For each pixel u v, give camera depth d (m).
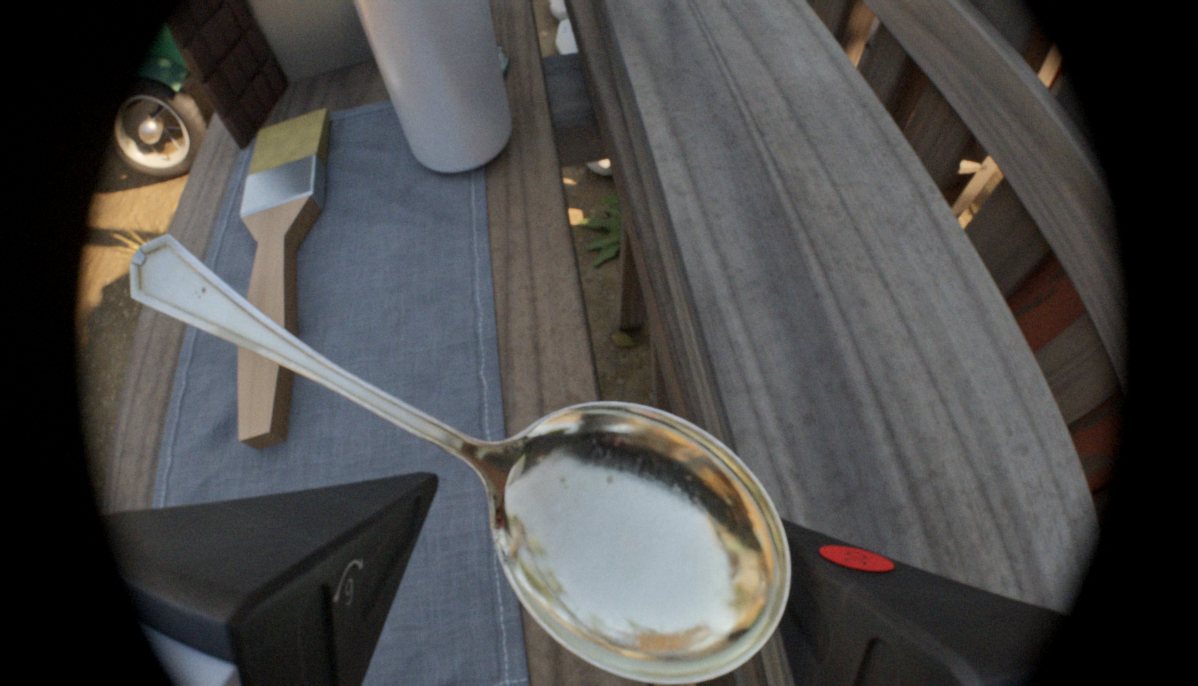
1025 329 0.401
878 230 0.195
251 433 0.196
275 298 0.228
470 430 0.209
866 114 0.230
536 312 0.237
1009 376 0.162
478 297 0.241
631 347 1.071
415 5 0.192
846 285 0.182
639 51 0.257
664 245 0.208
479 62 0.231
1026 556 0.133
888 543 0.139
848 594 0.059
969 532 0.138
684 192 0.206
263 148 0.285
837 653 0.059
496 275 0.248
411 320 0.236
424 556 0.185
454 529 0.190
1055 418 0.154
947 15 0.361
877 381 0.163
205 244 0.268
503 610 0.176
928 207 0.200
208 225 0.275
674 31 0.266
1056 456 0.147
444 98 0.232
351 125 0.310
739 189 0.206
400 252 0.256
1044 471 0.145
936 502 0.143
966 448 0.151
